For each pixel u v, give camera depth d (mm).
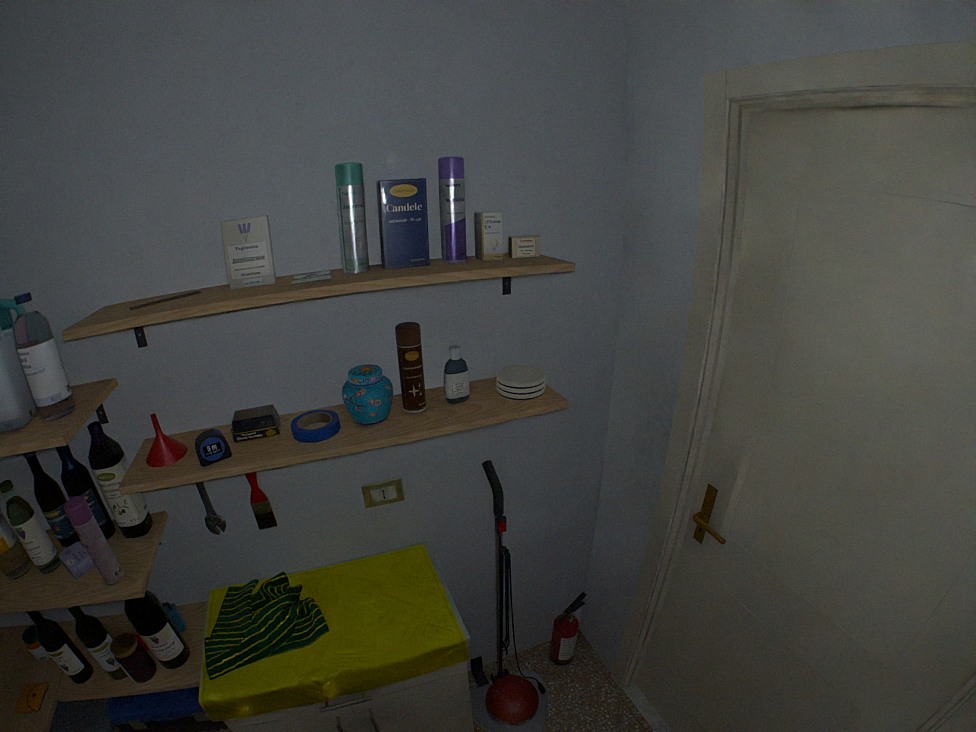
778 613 948
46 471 831
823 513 823
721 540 1063
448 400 1094
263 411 983
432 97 919
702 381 1065
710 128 861
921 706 564
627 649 1532
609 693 1602
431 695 1091
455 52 895
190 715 972
